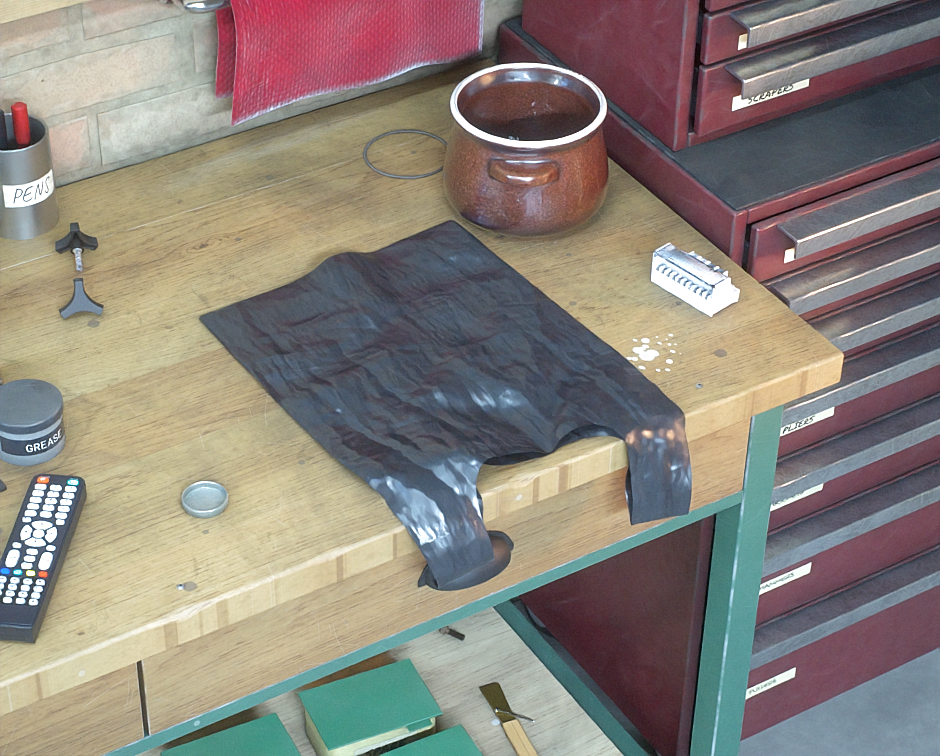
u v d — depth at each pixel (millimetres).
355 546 1971
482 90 2361
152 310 2230
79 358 2169
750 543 2357
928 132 2412
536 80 2375
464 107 2336
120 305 2236
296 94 2399
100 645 1872
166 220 2352
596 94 2331
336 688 2731
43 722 1939
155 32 2364
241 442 2076
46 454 2045
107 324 2211
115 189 2395
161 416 2103
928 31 2407
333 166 2436
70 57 2326
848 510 2645
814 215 2326
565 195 2295
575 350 2183
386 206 2379
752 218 2308
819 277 2370
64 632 1881
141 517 1994
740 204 2299
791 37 2350
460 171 2312
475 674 2841
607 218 2368
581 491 2157
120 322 2214
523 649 2876
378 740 2686
